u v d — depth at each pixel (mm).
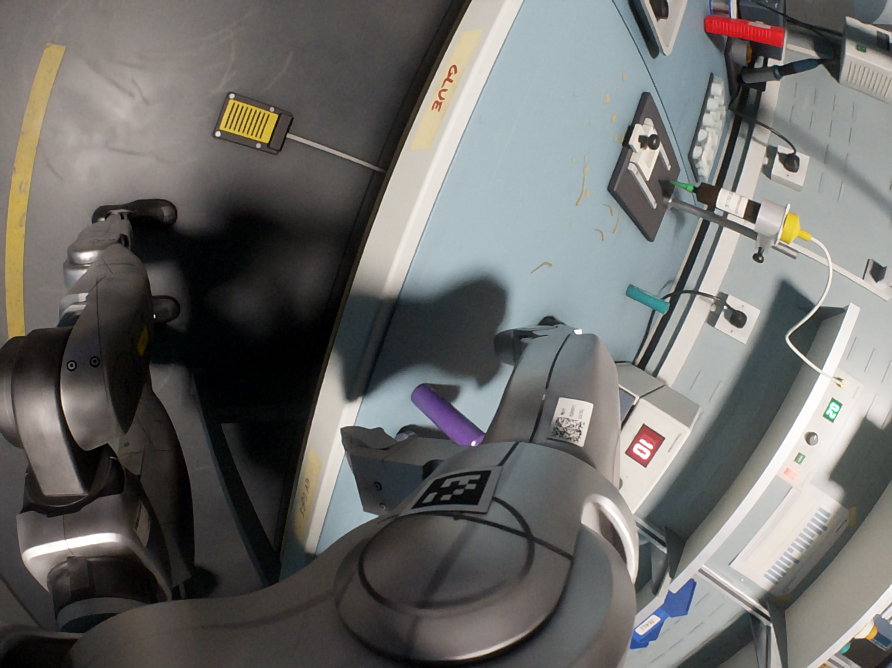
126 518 171
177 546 276
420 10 776
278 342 1020
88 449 175
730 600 527
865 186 392
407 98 912
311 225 926
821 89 423
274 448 1181
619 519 65
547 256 301
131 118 495
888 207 357
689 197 531
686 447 668
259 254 863
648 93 282
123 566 158
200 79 555
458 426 236
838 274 456
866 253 407
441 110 188
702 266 667
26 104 303
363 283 225
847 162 414
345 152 885
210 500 1068
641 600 587
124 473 212
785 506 494
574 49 205
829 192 456
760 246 332
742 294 606
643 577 682
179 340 801
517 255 273
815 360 431
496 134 203
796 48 435
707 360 654
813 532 436
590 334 138
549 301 339
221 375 930
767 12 341
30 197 397
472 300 262
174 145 593
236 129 645
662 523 678
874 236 390
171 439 393
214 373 912
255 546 519
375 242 219
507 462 71
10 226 381
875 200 378
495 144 206
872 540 297
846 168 418
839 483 418
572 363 111
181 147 606
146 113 513
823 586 360
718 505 577
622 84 261
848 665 249
